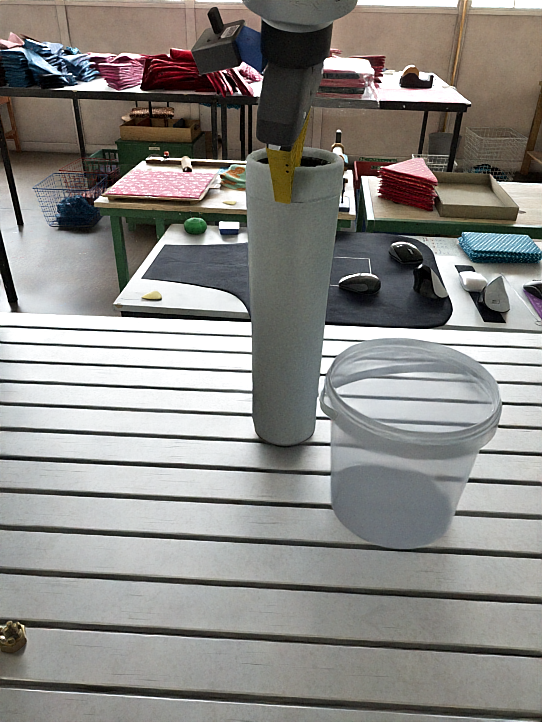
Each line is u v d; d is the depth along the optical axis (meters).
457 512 0.733
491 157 5.527
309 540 0.688
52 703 0.525
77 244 3.762
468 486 0.768
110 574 0.644
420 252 1.644
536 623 0.601
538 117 5.176
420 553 0.674
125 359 1.019
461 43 5.035
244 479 0.772
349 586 0.635
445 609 0.612
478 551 0.681
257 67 0.515
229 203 1.931
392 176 2.031
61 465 0.788
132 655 0.564
